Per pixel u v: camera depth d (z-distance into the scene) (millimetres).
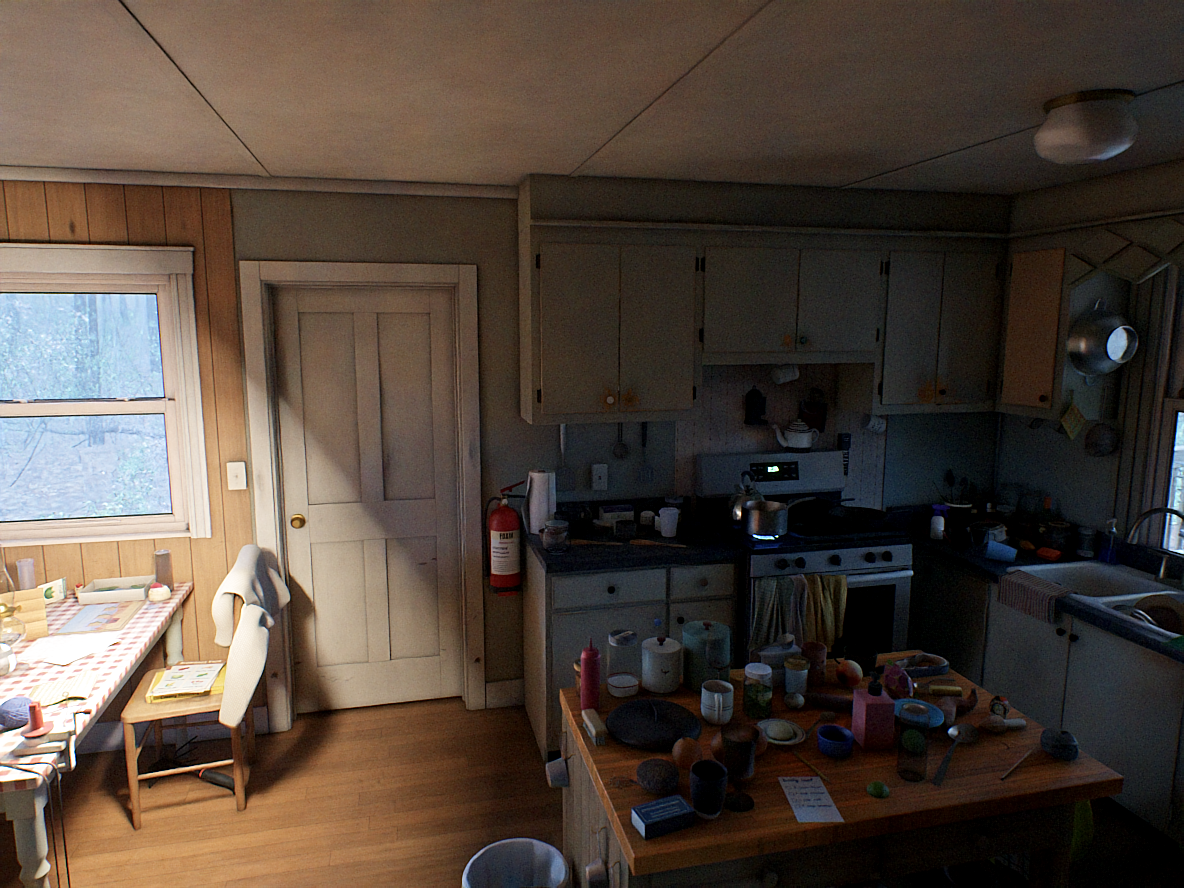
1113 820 2926
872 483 4097
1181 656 2578
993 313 3746
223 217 3202
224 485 3355
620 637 2245
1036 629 3228
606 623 3205
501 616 3736
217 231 3204
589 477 3735
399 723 3634
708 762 1742
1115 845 2785
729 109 2202
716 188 3330
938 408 3754
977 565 3495
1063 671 3101
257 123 2358
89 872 2647
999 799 1778
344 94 2059
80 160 2893
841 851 1735
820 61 1799
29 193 3033
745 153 2771
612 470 3756
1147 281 3354
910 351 3662
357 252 3346
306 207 3274
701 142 2603
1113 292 3424
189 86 1970
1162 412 3383
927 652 3912
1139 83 1963
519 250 3472
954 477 4204
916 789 1807
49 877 2623
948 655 3760
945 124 2367
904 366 3666
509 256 3496
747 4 1478
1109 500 3561
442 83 1964
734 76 1908
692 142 2603
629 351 3348
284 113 2245
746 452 3857
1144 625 2782
